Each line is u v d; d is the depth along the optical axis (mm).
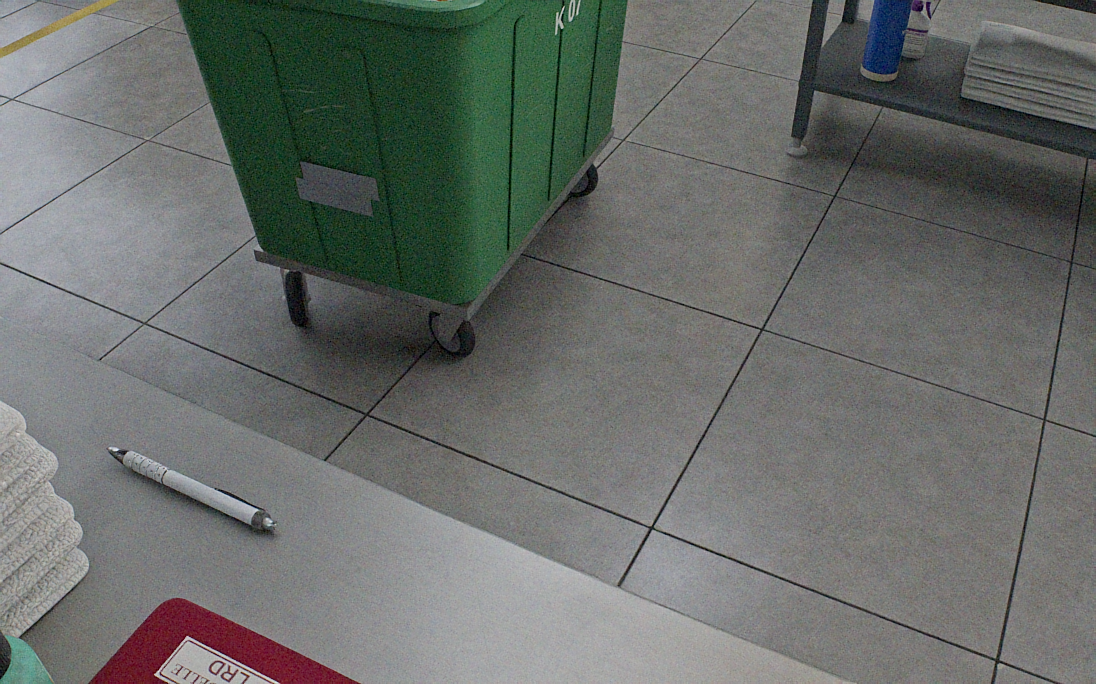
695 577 1629
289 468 606
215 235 2364
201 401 1931
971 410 1930
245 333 2088
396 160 1662
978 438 1872
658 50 3169
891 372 2013
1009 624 1556
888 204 2493
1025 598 1594
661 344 2073
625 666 506
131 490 591
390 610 530
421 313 2143
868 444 1859
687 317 2141
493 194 1780
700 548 1675
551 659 509
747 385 1981
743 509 1740
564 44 1860
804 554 1665
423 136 1602
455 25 1421
